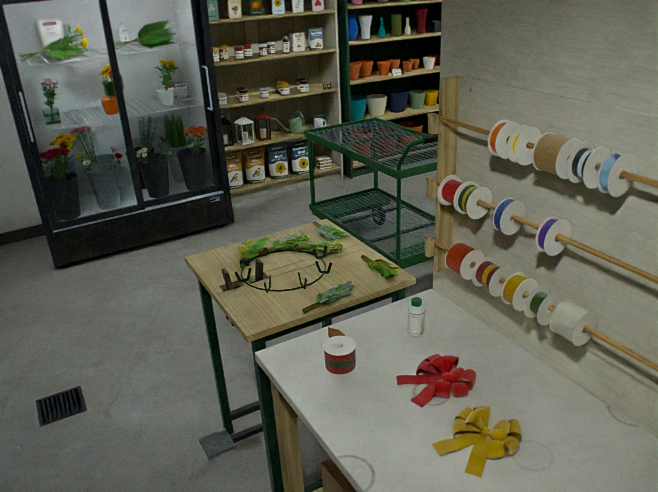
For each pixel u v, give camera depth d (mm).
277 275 2018
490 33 1360
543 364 1481
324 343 1501
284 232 2338
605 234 1211
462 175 1568
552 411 1325
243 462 2394
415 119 6077
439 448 1236
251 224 4625
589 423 1283
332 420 1335
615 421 1283
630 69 1075
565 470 1167
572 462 1185
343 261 2089
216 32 4711
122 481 2320
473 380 1394
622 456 1190
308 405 1384
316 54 5236
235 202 5044
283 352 1580
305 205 4939
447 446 1238
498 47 1350
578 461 1186
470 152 1516
